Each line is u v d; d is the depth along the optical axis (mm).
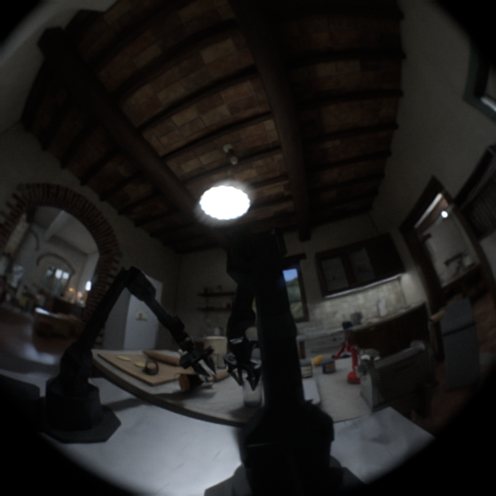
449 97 449
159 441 111
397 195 1810
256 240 247
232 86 1259
